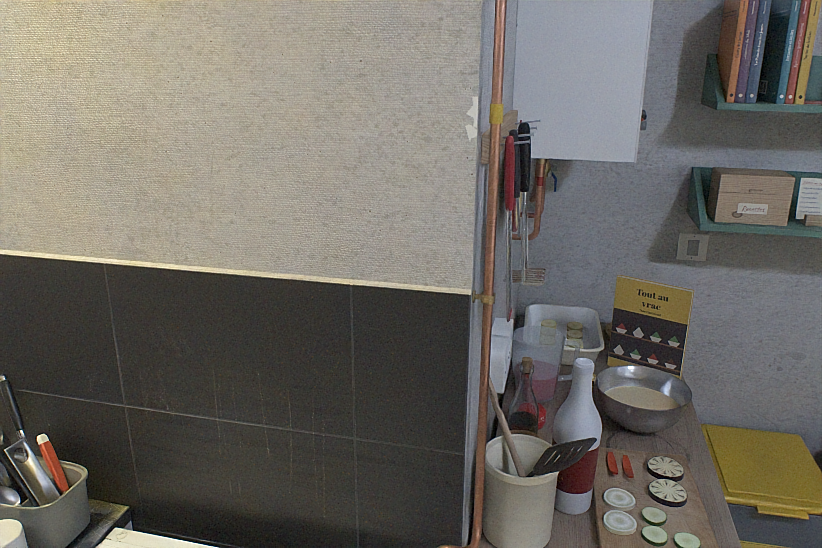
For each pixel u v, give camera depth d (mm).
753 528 1663
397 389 953
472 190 847
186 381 1039
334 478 1029
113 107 932
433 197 862
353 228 902
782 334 1882
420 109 831
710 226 1638
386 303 914
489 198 853
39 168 993
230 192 929
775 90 1540
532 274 1153
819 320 1846
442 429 956
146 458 1111
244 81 874
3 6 924
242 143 902
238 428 1044
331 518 1056
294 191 906
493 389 1134
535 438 1105
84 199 991
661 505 1141
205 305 986
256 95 876
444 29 794
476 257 918
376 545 1051
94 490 1165
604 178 1866
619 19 1212
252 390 1014
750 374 1939
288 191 908
